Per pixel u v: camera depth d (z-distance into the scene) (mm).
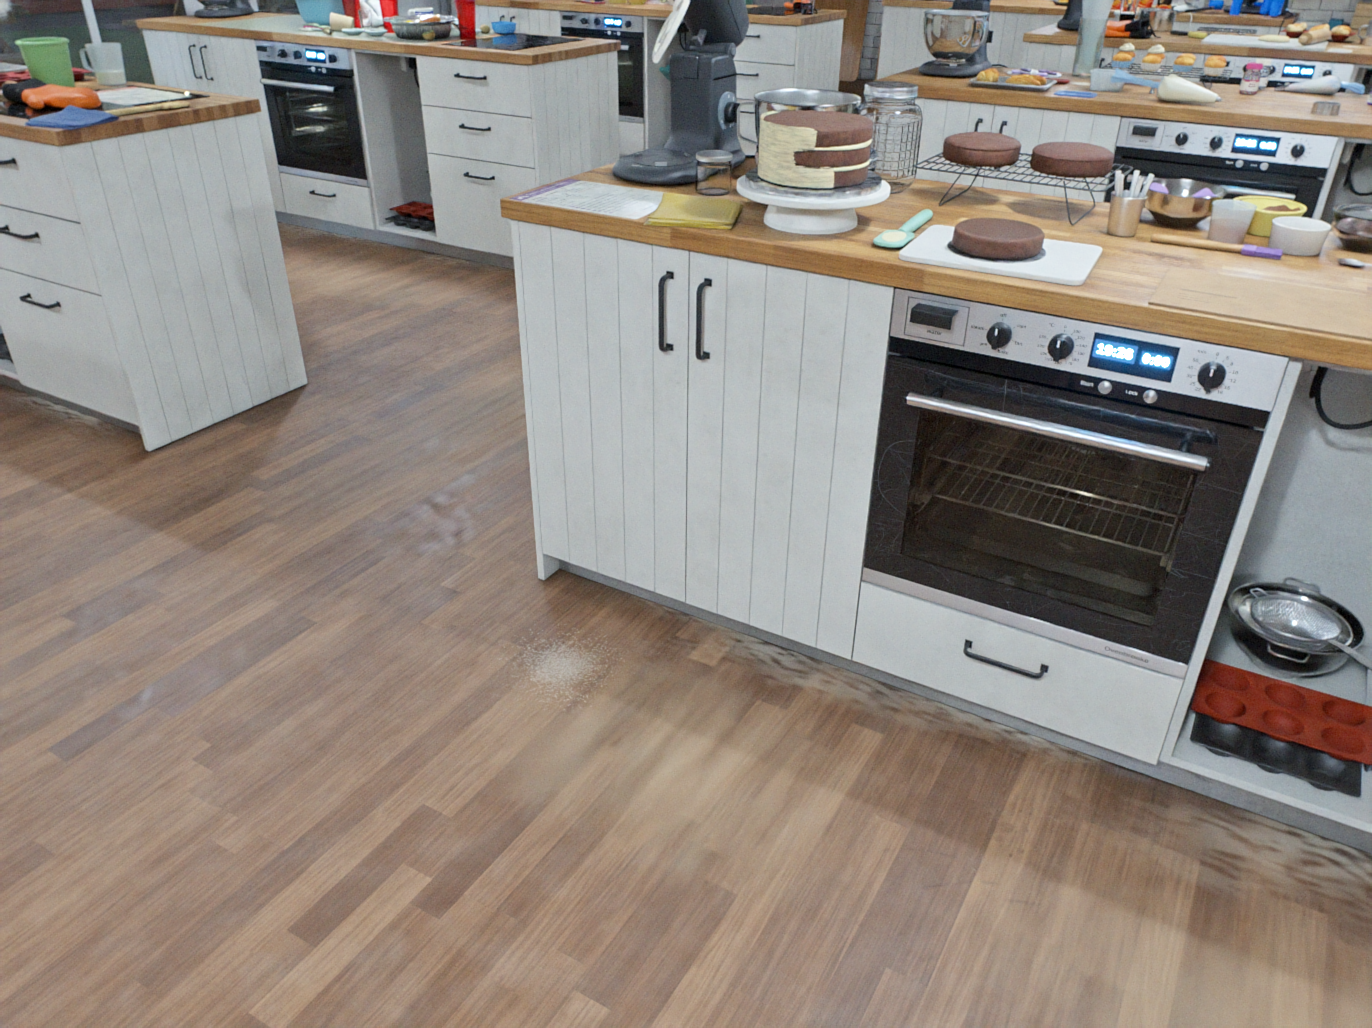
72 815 1866
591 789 1935
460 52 4240
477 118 4360
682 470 2153
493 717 2104
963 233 1713
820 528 2039
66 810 1876
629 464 2220
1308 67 4548
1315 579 2177
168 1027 1516
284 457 3083
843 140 1774
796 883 1753
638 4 6265
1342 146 2998
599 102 4556
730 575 2213
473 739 2048
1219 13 6181
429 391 3514
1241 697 1928
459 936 1656
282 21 5121
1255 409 1539
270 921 1676
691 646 2314
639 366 2090
